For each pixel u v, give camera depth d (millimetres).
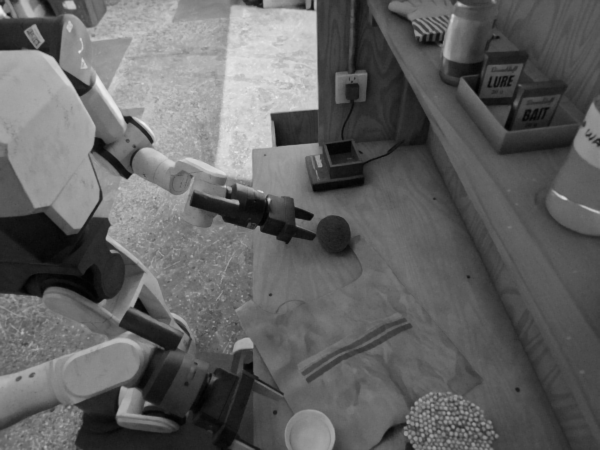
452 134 586
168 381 611
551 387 744
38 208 602
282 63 3604
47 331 1919
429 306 903
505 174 523
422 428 650
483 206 489
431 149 1252
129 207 2466
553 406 742
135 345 598
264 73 3498
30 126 576
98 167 2747
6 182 552
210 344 1827
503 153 547
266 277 983
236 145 2823
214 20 4376
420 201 1124
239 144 2828
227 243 2222
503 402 757
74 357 576
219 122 3029
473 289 926
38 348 1862
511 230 459
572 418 691
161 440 1404
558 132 532
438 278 951
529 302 408
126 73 3665
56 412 1660
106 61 3853
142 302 1031
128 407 1321
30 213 595
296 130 1621
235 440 622
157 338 643
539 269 422
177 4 4789
